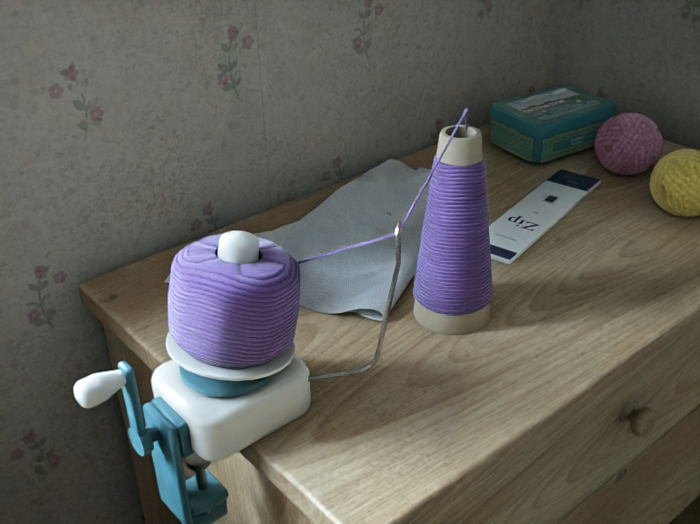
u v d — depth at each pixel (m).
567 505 0.790
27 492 0.882
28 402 0.840
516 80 1.151
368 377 0.672
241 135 0.884
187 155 0.849
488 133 1.084
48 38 0.712
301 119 0.929
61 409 0.869
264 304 0.555
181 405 0.590
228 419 0.580
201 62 0.818
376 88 0.985
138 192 0.829
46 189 0.764
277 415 0.611
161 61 0.790
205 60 0.820
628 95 1.122
